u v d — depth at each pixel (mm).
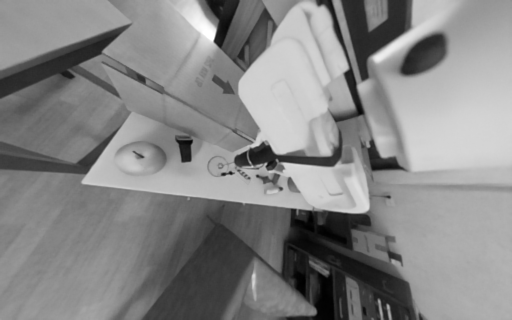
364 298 892
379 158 1201
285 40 77
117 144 245
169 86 193
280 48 80
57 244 537
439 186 1098
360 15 325
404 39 55
